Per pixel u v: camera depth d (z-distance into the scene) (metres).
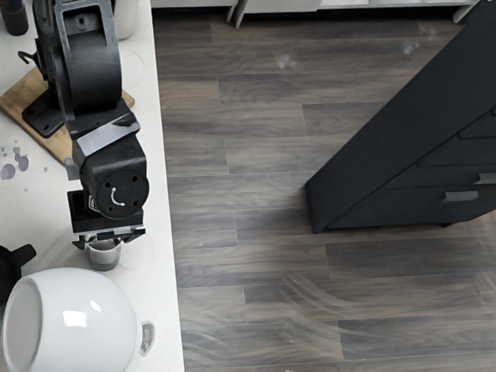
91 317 0.418
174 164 1.684
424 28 1.843
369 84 1.780
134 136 0.331
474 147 1.012
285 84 1.769
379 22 1.842
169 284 0.633
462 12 1.809
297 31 1.821
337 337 1.567
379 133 1.232
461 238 1.657
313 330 1.569
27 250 0.578
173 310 0.625
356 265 1.623
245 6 1.688
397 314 1.590
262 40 1.807
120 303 0.454
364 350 1.560
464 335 1.582
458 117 0.964
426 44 1.827
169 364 0.610
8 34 0.708
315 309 1.585
